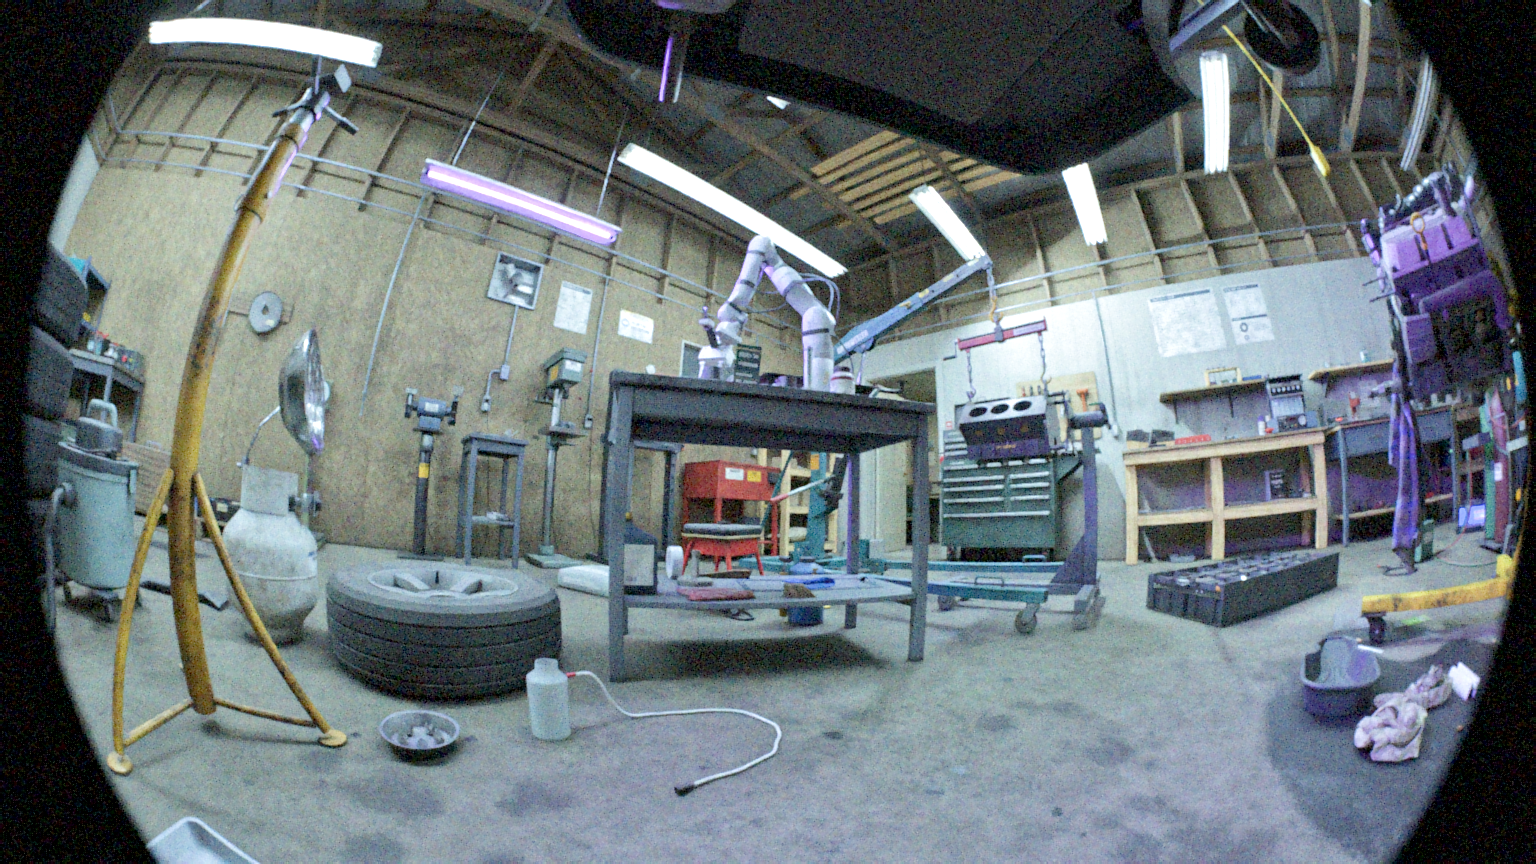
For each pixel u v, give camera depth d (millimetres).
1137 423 3237
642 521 3983
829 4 734
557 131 3652
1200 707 570
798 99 1081
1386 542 995
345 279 2218
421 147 2656
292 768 267
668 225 4621
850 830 471
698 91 3209
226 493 1463
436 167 1635
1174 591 1292
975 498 4104
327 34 976
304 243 1924
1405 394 346
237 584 328
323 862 154
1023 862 338
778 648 1422
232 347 1528
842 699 980
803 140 4290
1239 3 564
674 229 4546
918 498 1337
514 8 1933
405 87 2290
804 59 910
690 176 3010
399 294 2555
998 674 1061
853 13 755
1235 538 2442
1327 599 781
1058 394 1811
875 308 5583
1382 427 1178
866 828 473
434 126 2715
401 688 637
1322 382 1903
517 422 3240
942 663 1209
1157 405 3116
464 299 2952
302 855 140
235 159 1293
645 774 601
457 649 720
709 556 4497
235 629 522
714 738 763
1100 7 635
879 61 896
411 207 2663
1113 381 3432
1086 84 972
